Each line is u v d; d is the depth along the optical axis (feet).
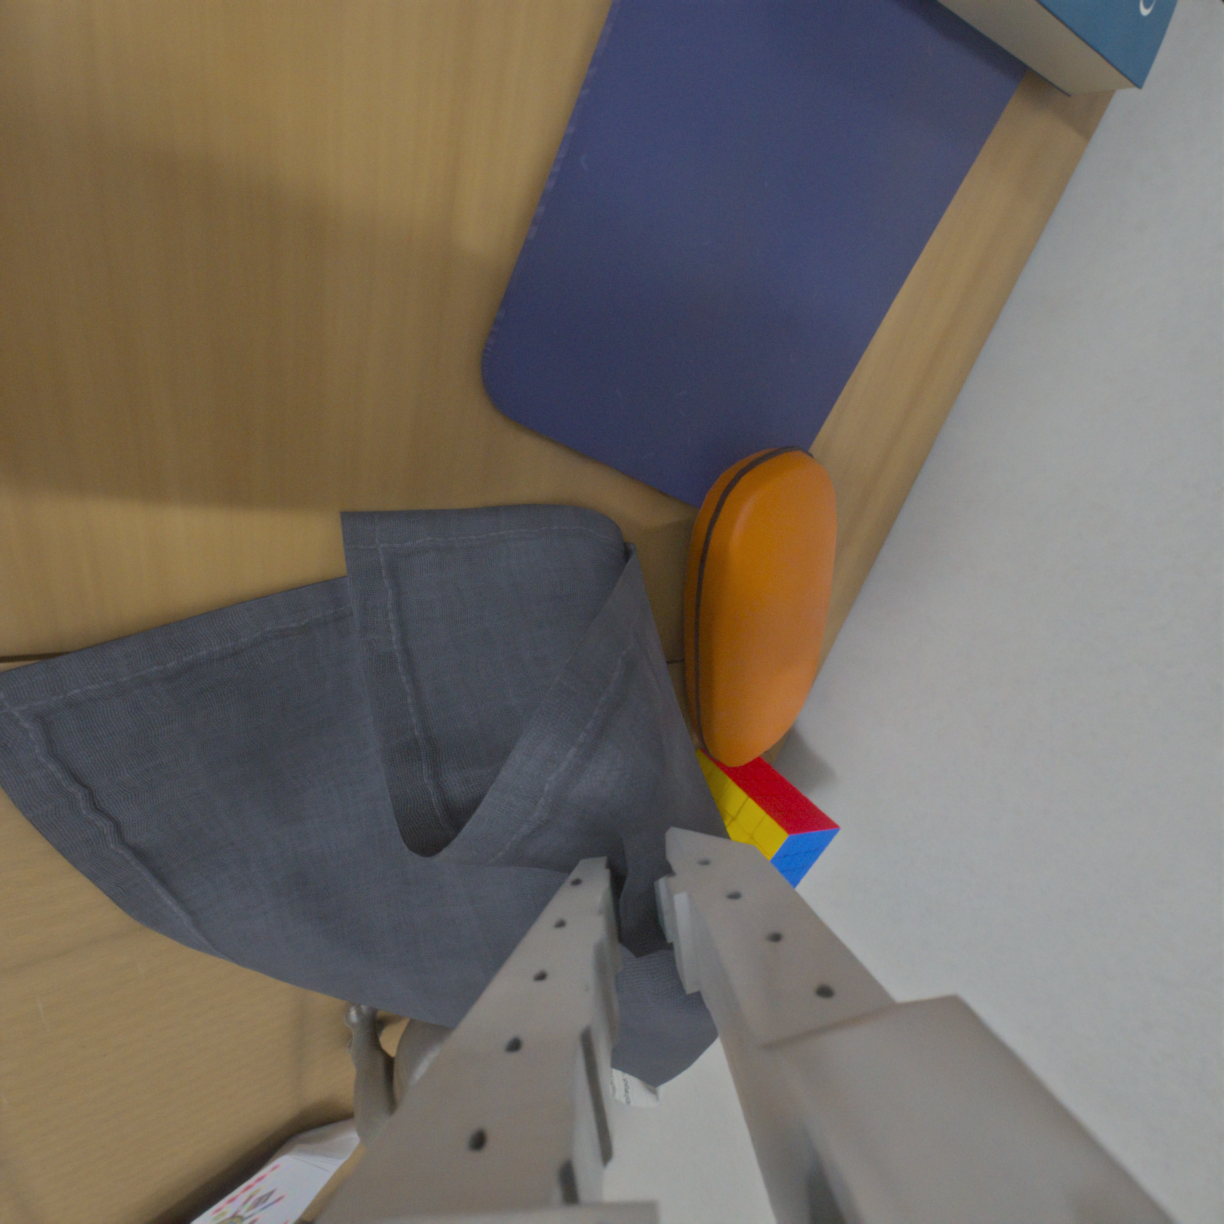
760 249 0.530
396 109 0.350
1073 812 0.827
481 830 0.310
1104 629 0.782
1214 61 0.663
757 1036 0.195
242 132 0.320
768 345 0.595
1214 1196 0.743
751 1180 1.397
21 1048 0.528
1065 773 0.830
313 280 0.369
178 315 0.342
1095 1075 0.836
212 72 0.303
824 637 1.043
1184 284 0.701
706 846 0.319
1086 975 0.832
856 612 1.062
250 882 0.546
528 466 0.525
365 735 0.561
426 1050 0.698
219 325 0.354
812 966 0.222
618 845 0.323
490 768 0.407
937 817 0.976
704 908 0.266
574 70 0.391
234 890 0.543
